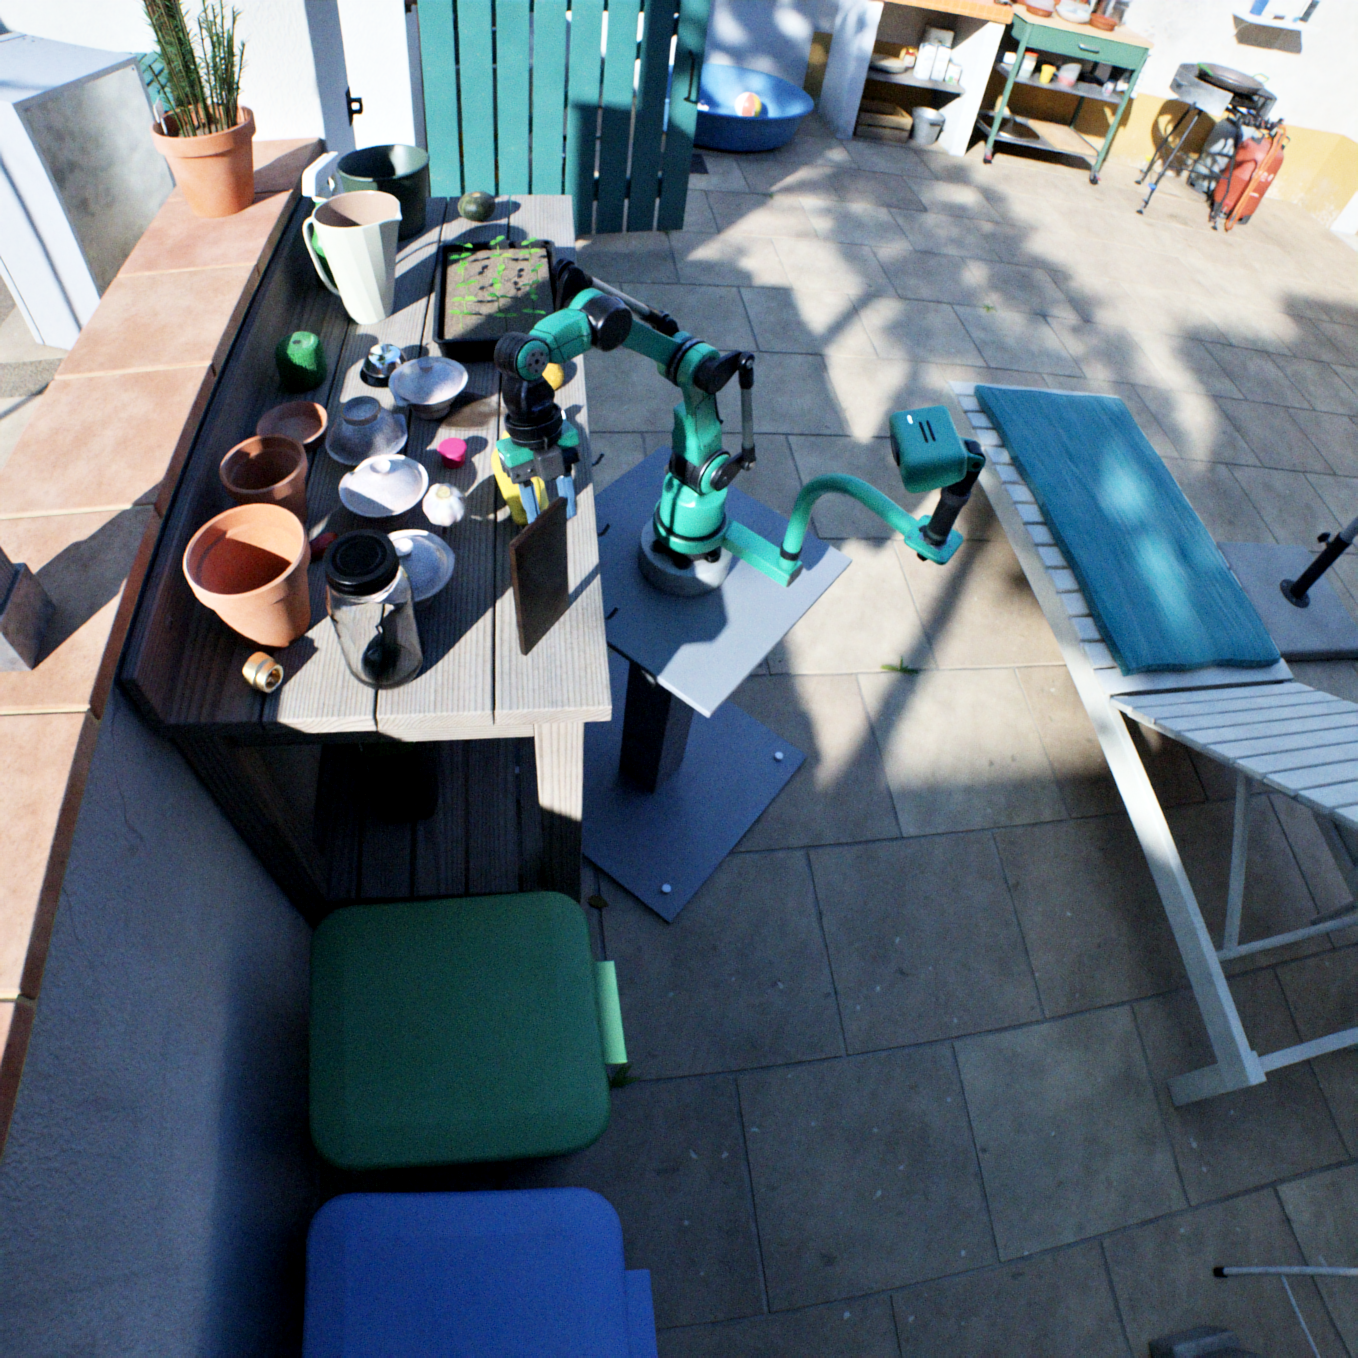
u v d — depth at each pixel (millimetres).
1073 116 4481
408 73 2412
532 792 1534
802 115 3794
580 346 792
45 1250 577
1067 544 1957
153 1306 721
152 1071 799
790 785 1897
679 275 3101
